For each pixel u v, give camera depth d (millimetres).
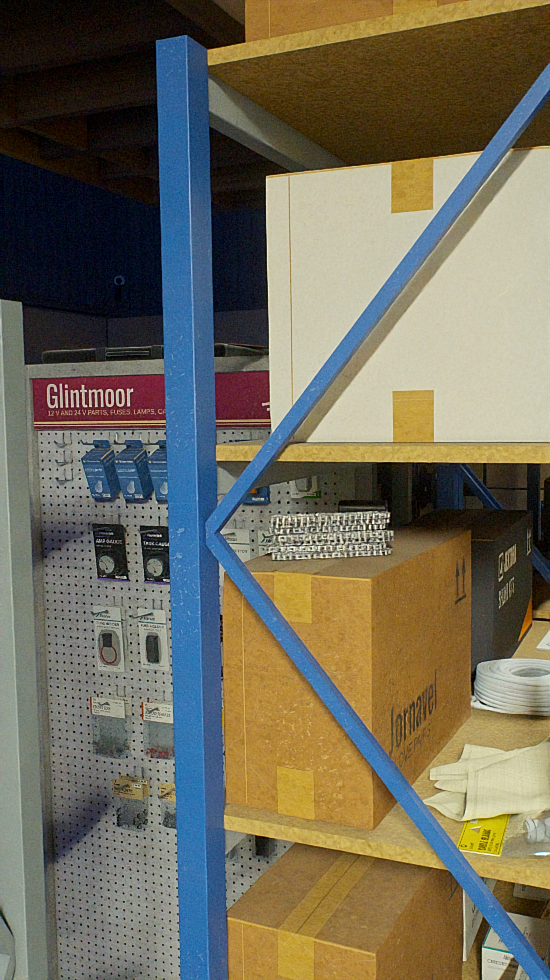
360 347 1112
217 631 1138
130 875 2699
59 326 11321
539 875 1015
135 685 2637
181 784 1128
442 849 1021
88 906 2769
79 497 2660
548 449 974
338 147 1447
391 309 1095
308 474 1421
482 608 1681
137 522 2589
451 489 2227
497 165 952
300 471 1393
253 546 2452
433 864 1062
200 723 1110
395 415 1105
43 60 2765
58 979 2837
